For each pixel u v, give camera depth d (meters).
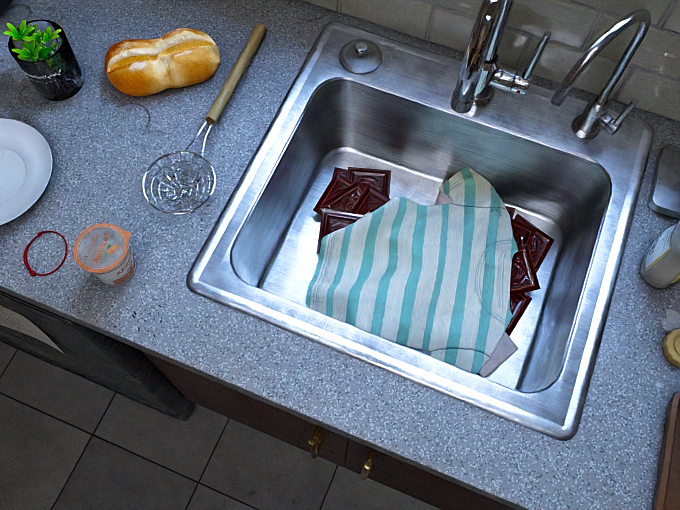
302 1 1.099
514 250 1.053
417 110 1.034
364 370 0.845
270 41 1.064
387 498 1.620
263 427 1.444
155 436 1.677
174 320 0.871
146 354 1.189
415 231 1.067
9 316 1.146
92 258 0.833
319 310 1.054
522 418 0.818
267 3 1.097
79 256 0.834
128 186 0.954
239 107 1.011
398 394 0.833
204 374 0.859
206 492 1.623
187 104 1.013
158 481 1.633
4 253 0.909
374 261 1.083
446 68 1.041
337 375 0.843
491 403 0.825
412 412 0.824
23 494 1.619
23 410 1.702
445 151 1.090
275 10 1.091
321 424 0.837
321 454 1.454
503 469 0.797
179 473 1.643
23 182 0.948
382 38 1.063
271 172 0.964
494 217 1.067
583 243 0.983
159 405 1.516
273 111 1.009
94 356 1.176
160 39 1.007
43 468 1.644
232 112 1.007
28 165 0.957
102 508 1.607
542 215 1.127
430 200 1.141
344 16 1.087
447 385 0.834
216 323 0.870
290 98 1.014
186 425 1.689
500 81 0.960
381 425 0.817
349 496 1.622
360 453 1.208
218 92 1.023
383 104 1.053
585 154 0.977
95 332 1.001
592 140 0.988
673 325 0.872
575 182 1.027
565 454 0.804
